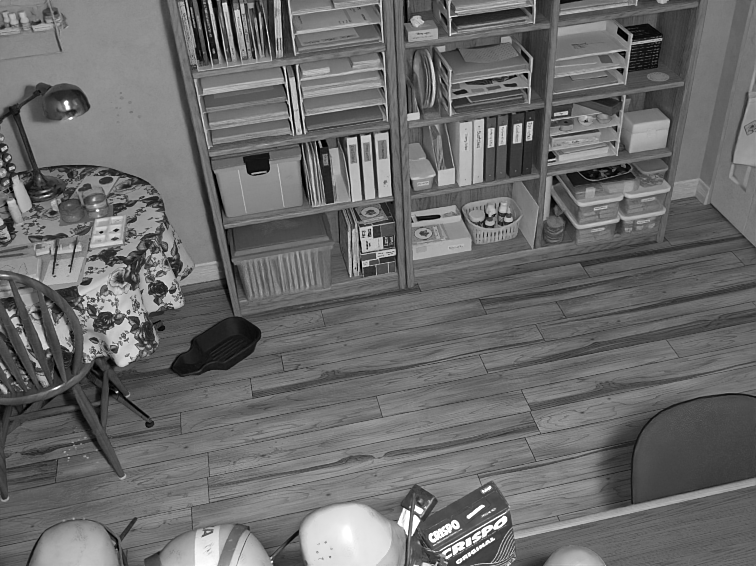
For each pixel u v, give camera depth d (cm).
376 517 119.7
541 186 358.6
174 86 332.7
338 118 326.1
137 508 289.6
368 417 316.5
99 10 309.4
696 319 348.7
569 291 368.2
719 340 337.9
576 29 349.9
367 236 356.3
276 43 300.9
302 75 312.4
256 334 350.2
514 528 274.0
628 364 330.3
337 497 288.1
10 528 286.2
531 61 324.2
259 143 321.2
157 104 335.6
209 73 298.9
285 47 303.2
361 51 305.9
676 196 419.2
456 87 334.2
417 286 377.5
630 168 368.1
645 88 340.9
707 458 202.6
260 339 355.5
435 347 344.9
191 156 352.3
